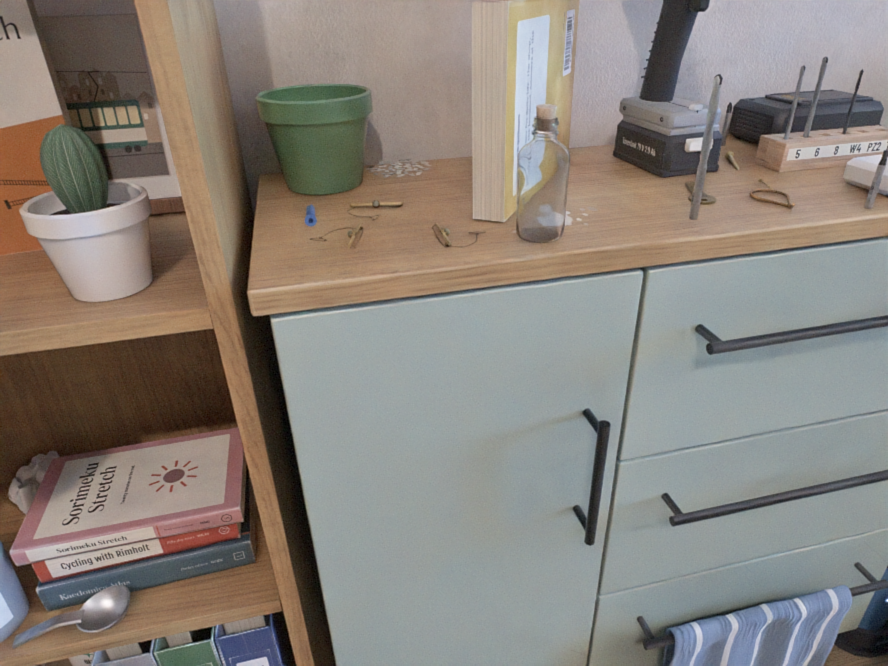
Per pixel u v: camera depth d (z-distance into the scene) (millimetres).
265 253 485
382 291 452
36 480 720
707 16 735
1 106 499
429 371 498
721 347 509
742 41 761
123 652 626
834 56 799
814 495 640
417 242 498
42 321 437
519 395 532
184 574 640
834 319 578
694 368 566
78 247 431
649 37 731
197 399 799
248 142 682
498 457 562
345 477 530
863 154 660
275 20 632
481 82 482
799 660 797
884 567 824
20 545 580
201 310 450
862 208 543
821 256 537
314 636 729
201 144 406
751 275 529
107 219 428
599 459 539
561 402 547
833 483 645
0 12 472
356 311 457
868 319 539
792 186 603
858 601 852
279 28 637
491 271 465
